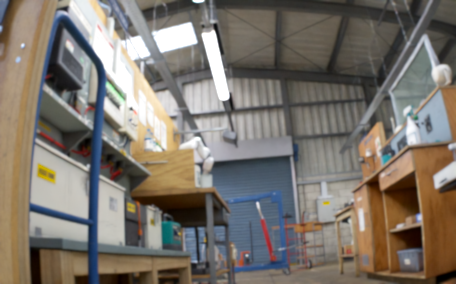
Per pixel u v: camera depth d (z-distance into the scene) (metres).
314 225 7.657
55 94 1.357
